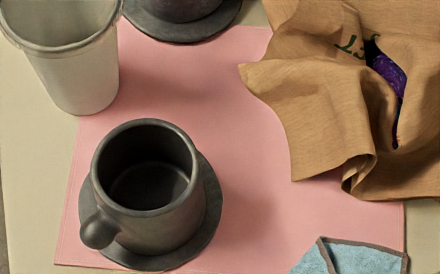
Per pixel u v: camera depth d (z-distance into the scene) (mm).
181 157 764
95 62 746
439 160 785
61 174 809
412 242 778
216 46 856
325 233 777
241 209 788
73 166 807
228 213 786
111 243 770
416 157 801
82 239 722
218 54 853
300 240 775
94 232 716
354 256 760
